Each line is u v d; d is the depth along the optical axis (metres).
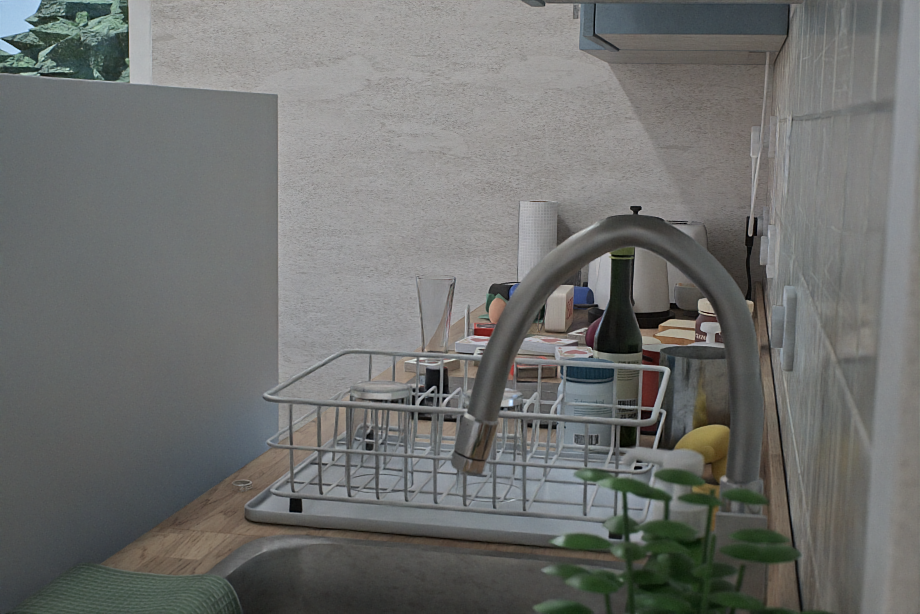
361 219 3.251
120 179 1.398
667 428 1.607
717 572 0.597
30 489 1.240
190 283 1.601
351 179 3.241
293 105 3.245
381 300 3.270
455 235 3.207
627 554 0.614
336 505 1.384
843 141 0.824
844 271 0.766
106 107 1.358
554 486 1.472
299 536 1.282
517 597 1.227
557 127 3.119
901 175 0.419
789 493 1.279
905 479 0.401
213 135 1.652
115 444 1.416
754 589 0.924
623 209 3.114
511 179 3.159
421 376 2.075
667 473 0.660
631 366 1.535
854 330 0.685
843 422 0.722
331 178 3.252
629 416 1.660
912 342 0.395
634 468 1.530
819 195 1.042
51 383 1.271
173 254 1.546
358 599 1.258
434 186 3.201
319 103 3.231
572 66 3.091
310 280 3.301
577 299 2.841
